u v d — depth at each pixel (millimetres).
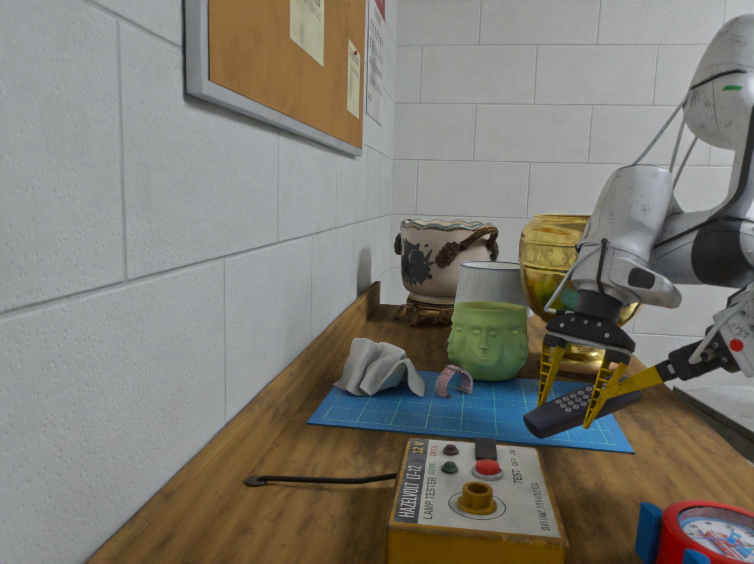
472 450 649
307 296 1070
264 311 836
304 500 657
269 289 853
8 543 368
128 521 505
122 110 468
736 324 546
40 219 383
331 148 1207
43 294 389
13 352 365
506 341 1055
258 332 814
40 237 384
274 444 800
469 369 1082
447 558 495
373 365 1020
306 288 1060
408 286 1562
